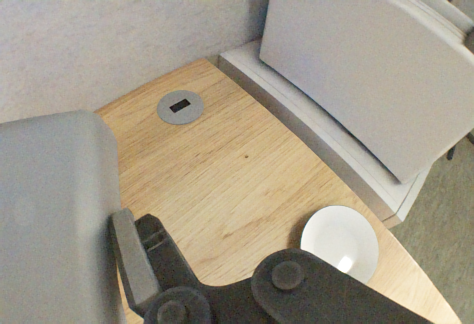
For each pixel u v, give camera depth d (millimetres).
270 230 284
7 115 261
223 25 421
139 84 404
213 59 479
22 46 217
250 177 319
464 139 1369
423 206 1073
